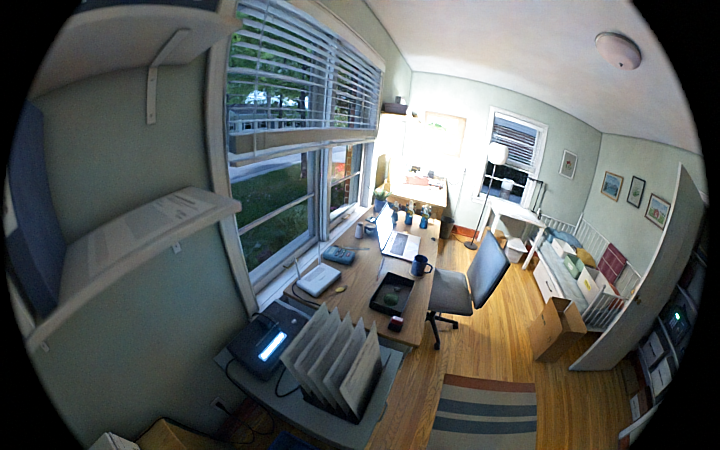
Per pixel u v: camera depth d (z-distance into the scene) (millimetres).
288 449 637
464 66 1776
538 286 1978
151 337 347
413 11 908
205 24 161
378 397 523
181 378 431
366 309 864
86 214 169
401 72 2013
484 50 1202
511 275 2213
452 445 652
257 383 512
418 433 775
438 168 2938
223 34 217
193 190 414
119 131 210
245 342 574
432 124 2697
